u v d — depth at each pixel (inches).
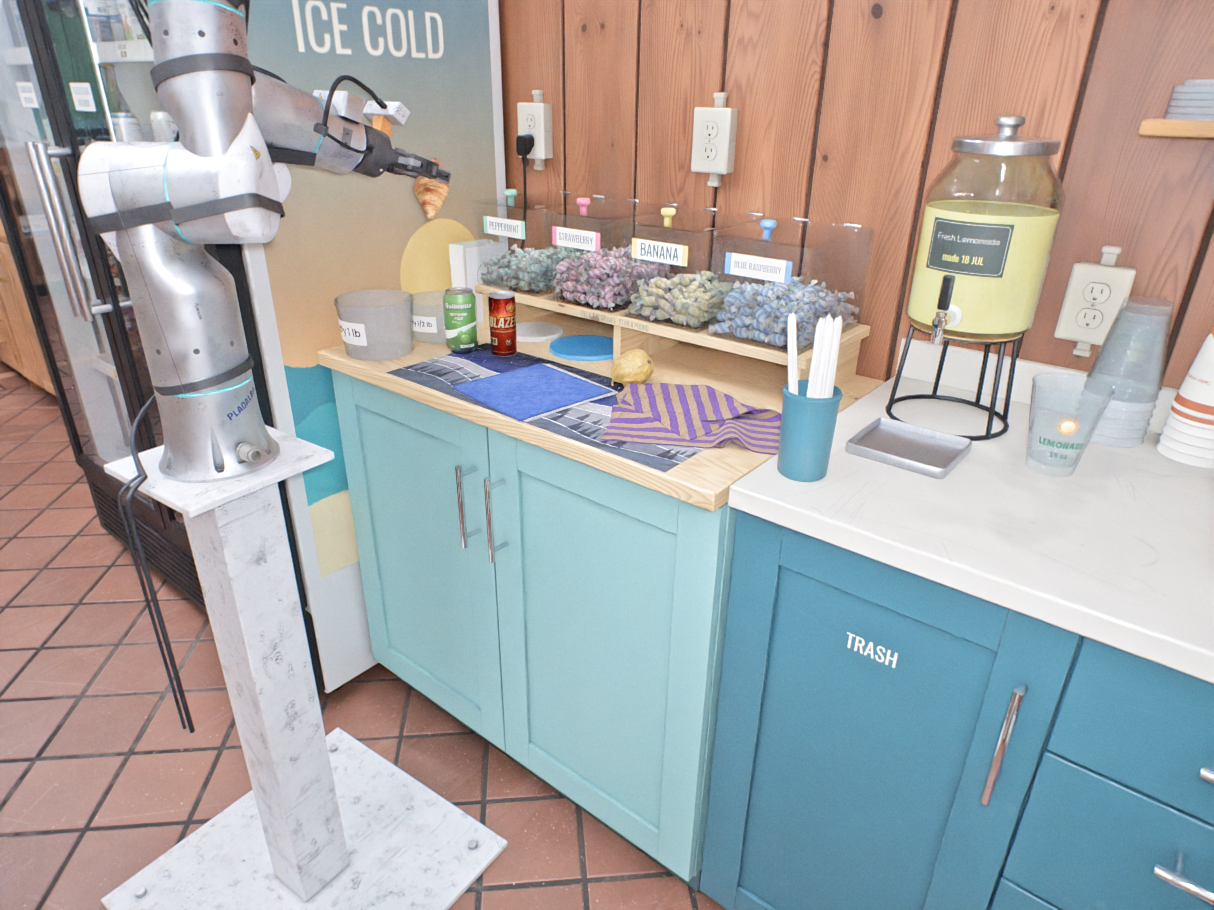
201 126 35.91
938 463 42.28
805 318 51.15
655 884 59.06
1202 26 40.27
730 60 56.92
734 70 56.98
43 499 112.53
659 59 60.52
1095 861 34.93
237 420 41.86
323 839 56.61
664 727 51.72
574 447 46.50
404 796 65.53
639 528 47.07
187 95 35.53
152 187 35.88
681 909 57.28
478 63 67.19
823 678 41.81
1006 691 34.99
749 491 39.41
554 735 60.62
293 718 51.24
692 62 58.85
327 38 56.47
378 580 70.38
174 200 36.13
